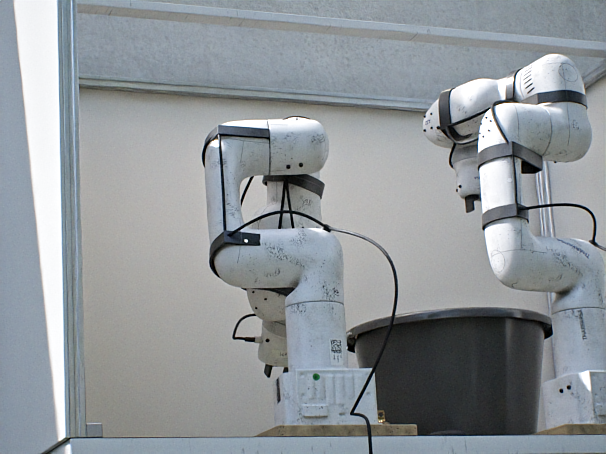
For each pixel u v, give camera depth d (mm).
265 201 2923
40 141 2116
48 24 2096
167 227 2844
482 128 2338
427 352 2515
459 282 3017
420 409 2515
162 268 2821
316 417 2061
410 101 3059
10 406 2244
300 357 2132
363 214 2984
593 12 3326
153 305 2798
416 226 3016
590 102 2989
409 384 2526
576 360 2269
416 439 2067
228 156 2253
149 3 2587
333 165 2989
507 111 2320
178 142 2894
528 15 3272
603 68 2912
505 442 2109
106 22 2966
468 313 2497
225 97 2943
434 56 3175
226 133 2270
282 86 3049
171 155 2883
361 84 3106
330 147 2997
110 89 2869
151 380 2762
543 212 3099
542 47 2841
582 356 2267
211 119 2928
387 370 2553
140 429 2733
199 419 2773
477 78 3194
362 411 2079
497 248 2279
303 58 3079
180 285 2825
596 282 2301
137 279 2800
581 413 2211
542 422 3001
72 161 2008
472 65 3198
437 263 3011
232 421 2793
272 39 3068
